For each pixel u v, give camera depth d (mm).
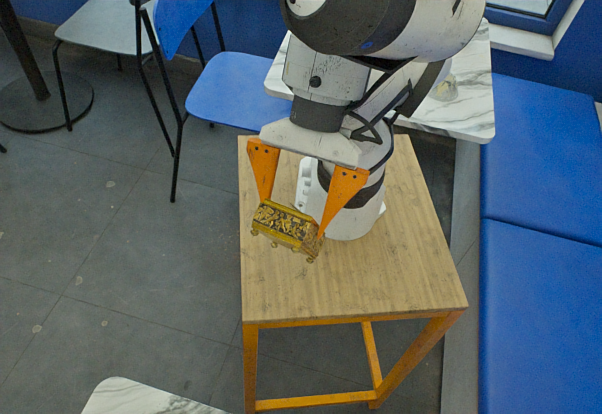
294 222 495
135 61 2335
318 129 467
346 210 812
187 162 1940
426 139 2179
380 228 892
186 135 2040
